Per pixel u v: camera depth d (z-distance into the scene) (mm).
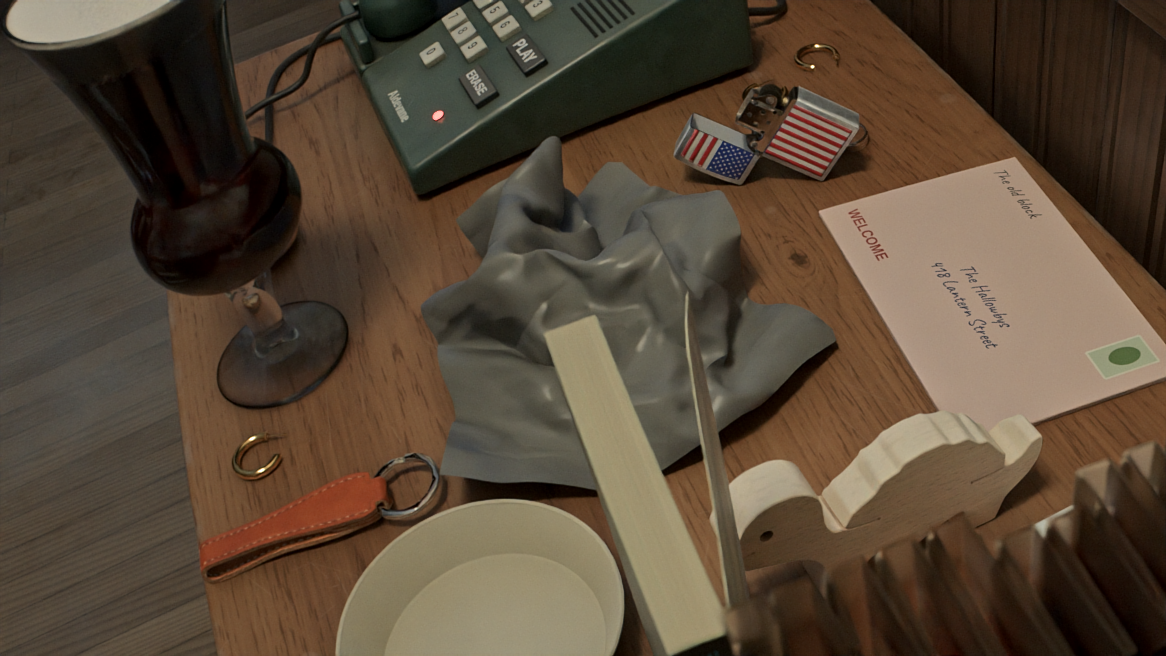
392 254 571
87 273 1645
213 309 543
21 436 1433
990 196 610
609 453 288
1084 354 545
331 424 501
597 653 440
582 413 295
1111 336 553
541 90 597
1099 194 620
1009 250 585
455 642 437
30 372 1510
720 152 593
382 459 491
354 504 462
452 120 592
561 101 609
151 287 1629
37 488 1381
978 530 487
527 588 455
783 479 415
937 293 564
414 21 647
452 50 627
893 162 628
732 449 505
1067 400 528
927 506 458
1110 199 612
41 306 1596
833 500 442
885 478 434
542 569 460
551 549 461
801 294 564
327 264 565
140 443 1441
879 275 570
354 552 461
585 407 296
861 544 451
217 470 481
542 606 450
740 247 582
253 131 636
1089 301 566
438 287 557
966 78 692
